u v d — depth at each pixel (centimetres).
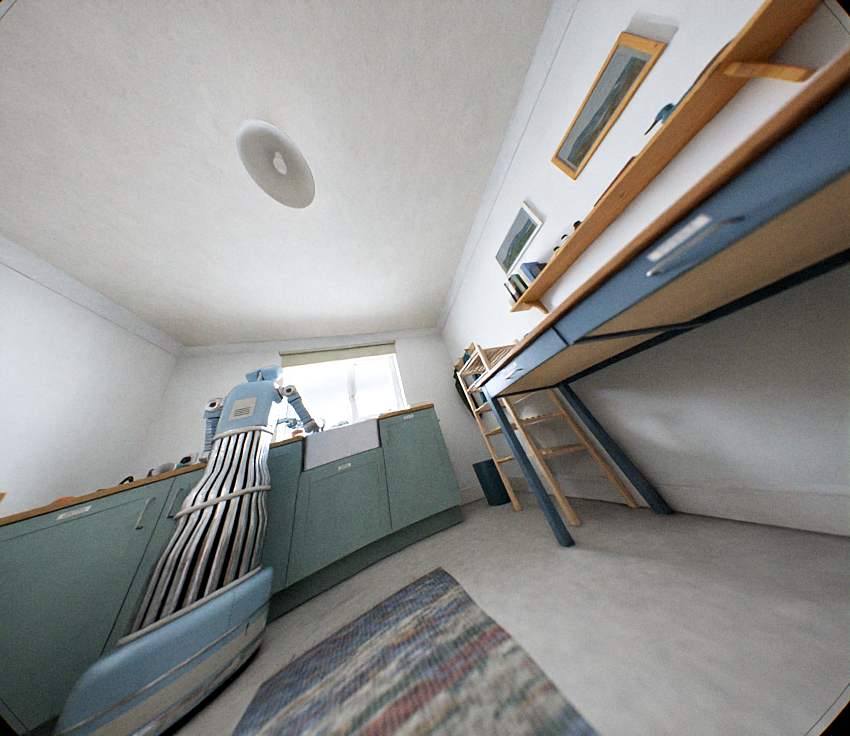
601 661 52.4
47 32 113.1
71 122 129.4
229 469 125.4
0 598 128.0
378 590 109.9
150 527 140.8
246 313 230.6
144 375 220.0
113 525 140.8
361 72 129.3
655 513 113.0
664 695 45.9
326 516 149.8
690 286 62.3
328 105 134.3
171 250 175.4
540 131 149.6
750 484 93.5
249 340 263.4
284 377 258.9
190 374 245.9
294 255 190.8
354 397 270.0
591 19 125.5
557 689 49.4
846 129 40.8
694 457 103.9
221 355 261.3
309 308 240.9
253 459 129.2
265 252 185.2
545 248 148.5
